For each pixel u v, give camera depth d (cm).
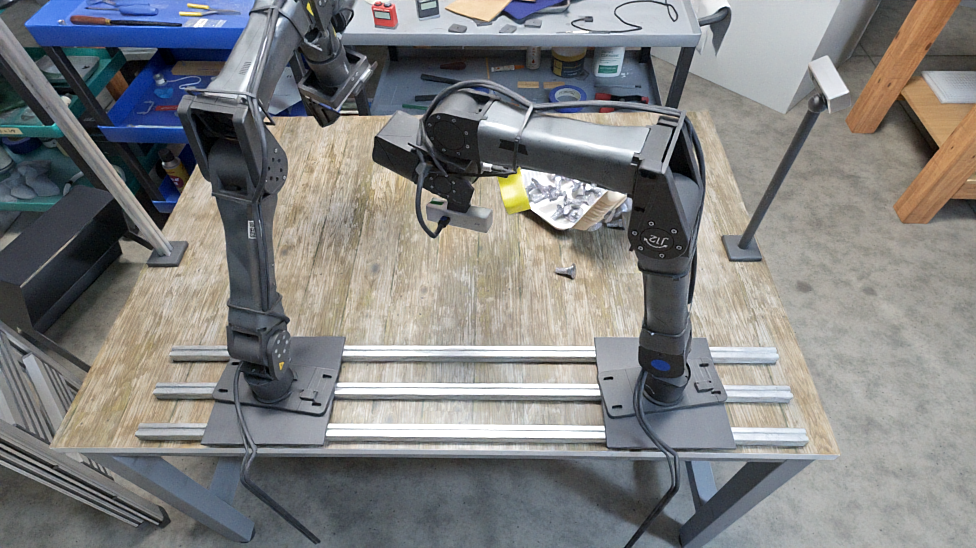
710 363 87.6
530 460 154.1
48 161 215.1
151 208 221.2
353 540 142.8
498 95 178.1
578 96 174.3
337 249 109.6
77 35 144.0
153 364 94.7
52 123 167.9
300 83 88.1
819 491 147.0
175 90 188.4
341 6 81.2
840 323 178.8
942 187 189.9
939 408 160.3
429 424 84.4
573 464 153.1
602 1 149.5
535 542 141.2
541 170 59.0
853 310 181.8
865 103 228.4
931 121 206.4
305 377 88.2
